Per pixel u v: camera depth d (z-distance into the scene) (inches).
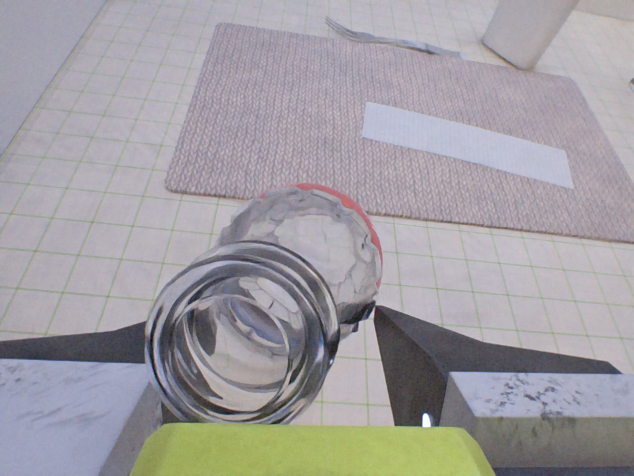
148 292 10.94
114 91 15.25
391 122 16.30
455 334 3.83
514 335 11.82
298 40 18.78
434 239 13.42
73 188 12.49
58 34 15.15
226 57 17.22
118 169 13.17
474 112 17.57
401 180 14.55
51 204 12.05
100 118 14.35
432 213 13.86
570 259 13.80
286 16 20.15
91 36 16.98
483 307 12.21
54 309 10.31
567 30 24.09
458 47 20.89
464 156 15.76
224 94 15.83
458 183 14.89
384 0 22.70
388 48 19.53
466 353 3.23
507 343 11.64
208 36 18.19
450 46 20.83
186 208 12.68
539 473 2.44
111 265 11.23
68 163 13.01
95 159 13.26
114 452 1.98
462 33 21.83
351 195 13.79
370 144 15.40
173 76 16.24
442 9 23.13
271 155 14.31
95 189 12.59
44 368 2.50
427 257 12.96
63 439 1.98
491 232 13.96
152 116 14.78
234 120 15.06
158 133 14.34
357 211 4.47
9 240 11.20
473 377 2.70
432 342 3.51
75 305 10.45
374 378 10.51
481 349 3.36
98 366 2.56
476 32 22.14
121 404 2.24
